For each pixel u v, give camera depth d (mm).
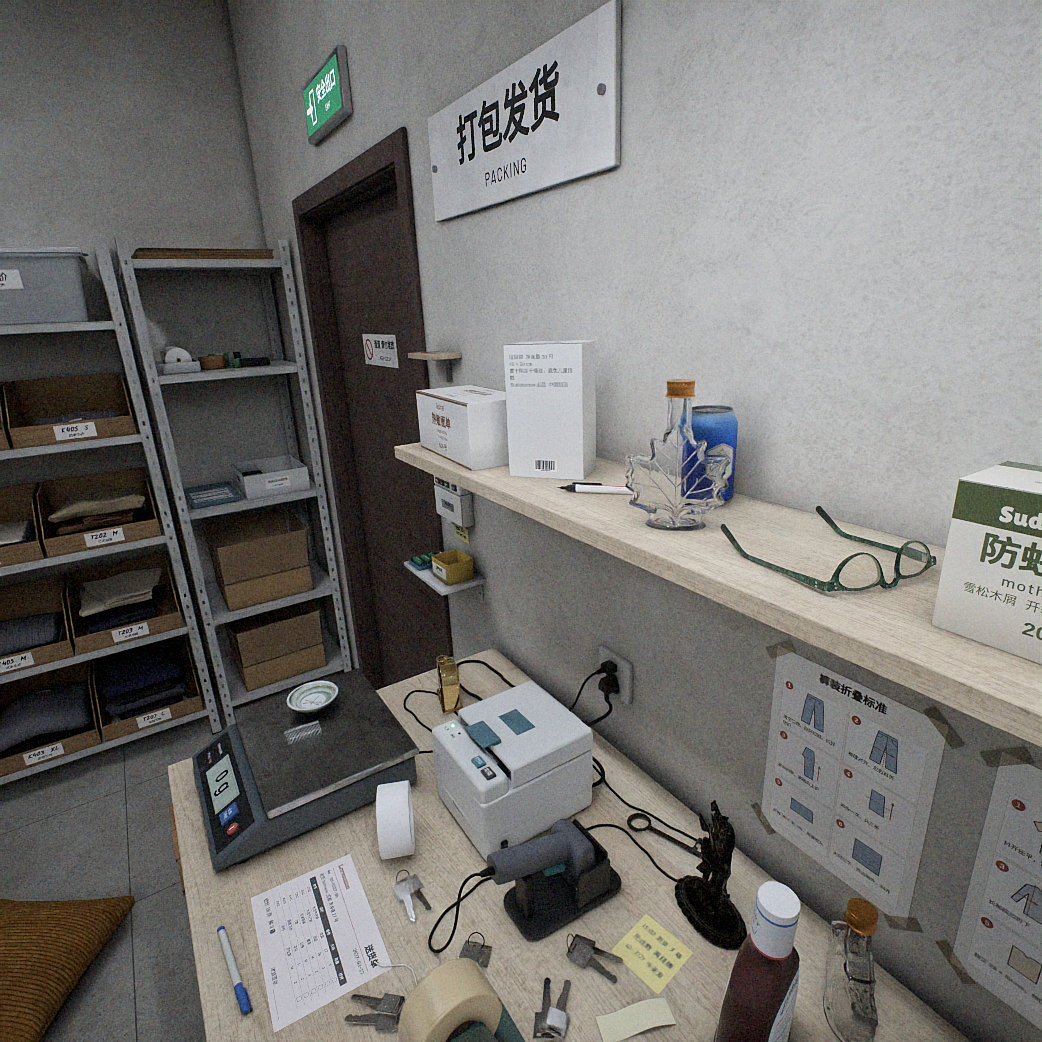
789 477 768
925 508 641
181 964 1739
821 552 634
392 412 2046
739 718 924
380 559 2497
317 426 2640
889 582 562
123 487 2650
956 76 544
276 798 980
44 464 2505
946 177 566
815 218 674
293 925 870
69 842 2169
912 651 453
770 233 722
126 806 2322
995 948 673
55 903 1789
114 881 2009
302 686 1236
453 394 1103
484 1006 656
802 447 744
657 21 792
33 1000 1536
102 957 1768
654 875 922
